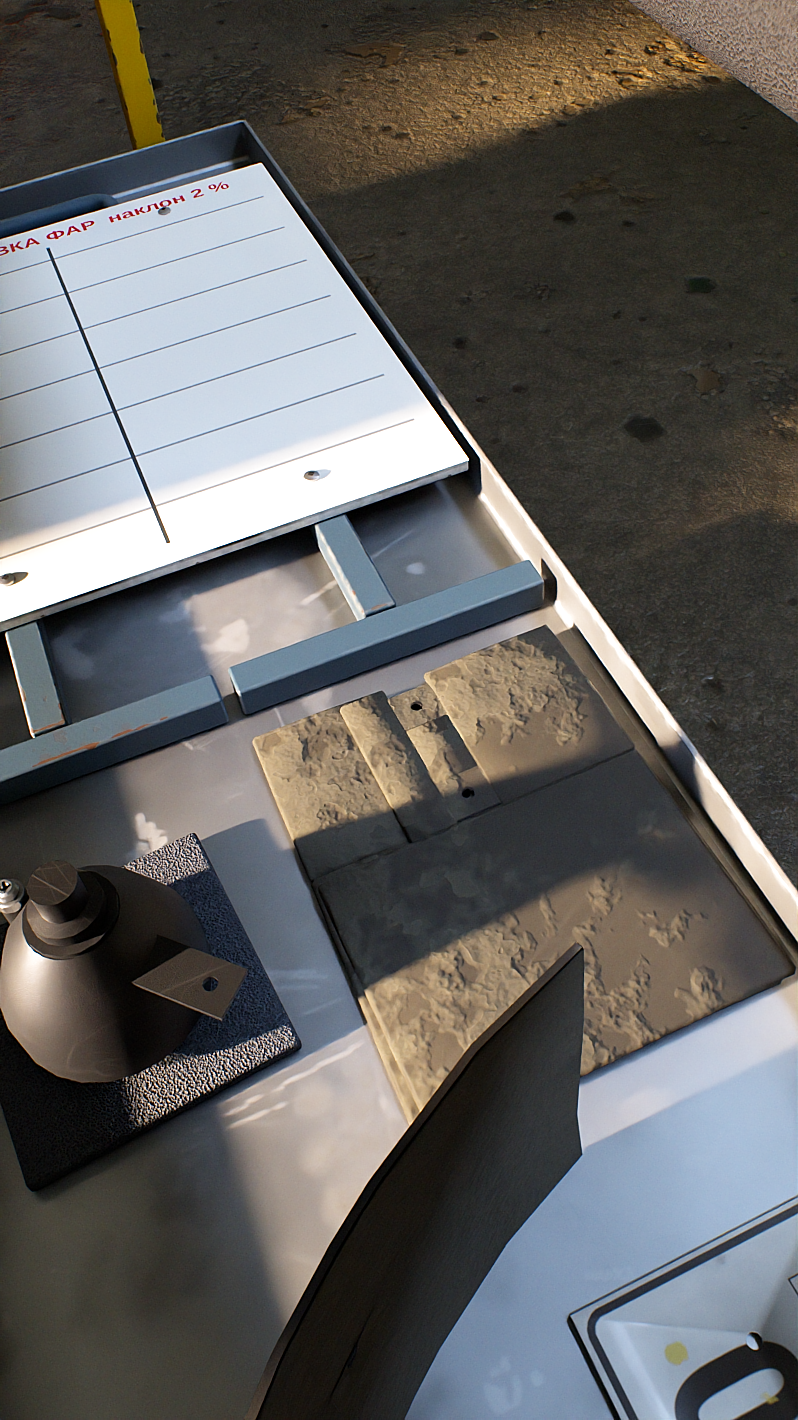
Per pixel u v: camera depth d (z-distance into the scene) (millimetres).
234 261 866
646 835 561
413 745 606
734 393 1229
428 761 598
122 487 723
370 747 607
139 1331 459
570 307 1349
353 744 614
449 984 523
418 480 703
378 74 1752
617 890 545
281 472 717
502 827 572
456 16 1845
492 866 557
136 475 729
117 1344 457
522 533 684
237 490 711
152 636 685
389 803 586
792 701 982
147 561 681
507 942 533
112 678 668
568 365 1285
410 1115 494
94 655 680
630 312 1332
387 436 727
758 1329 436
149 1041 493
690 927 530
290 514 693
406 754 602
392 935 542
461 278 1406
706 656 1020
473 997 518
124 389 784
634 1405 425
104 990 477
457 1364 442
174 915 509
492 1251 453
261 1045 517
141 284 860
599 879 548
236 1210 484
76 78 1846
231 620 686
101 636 689
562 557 1109
